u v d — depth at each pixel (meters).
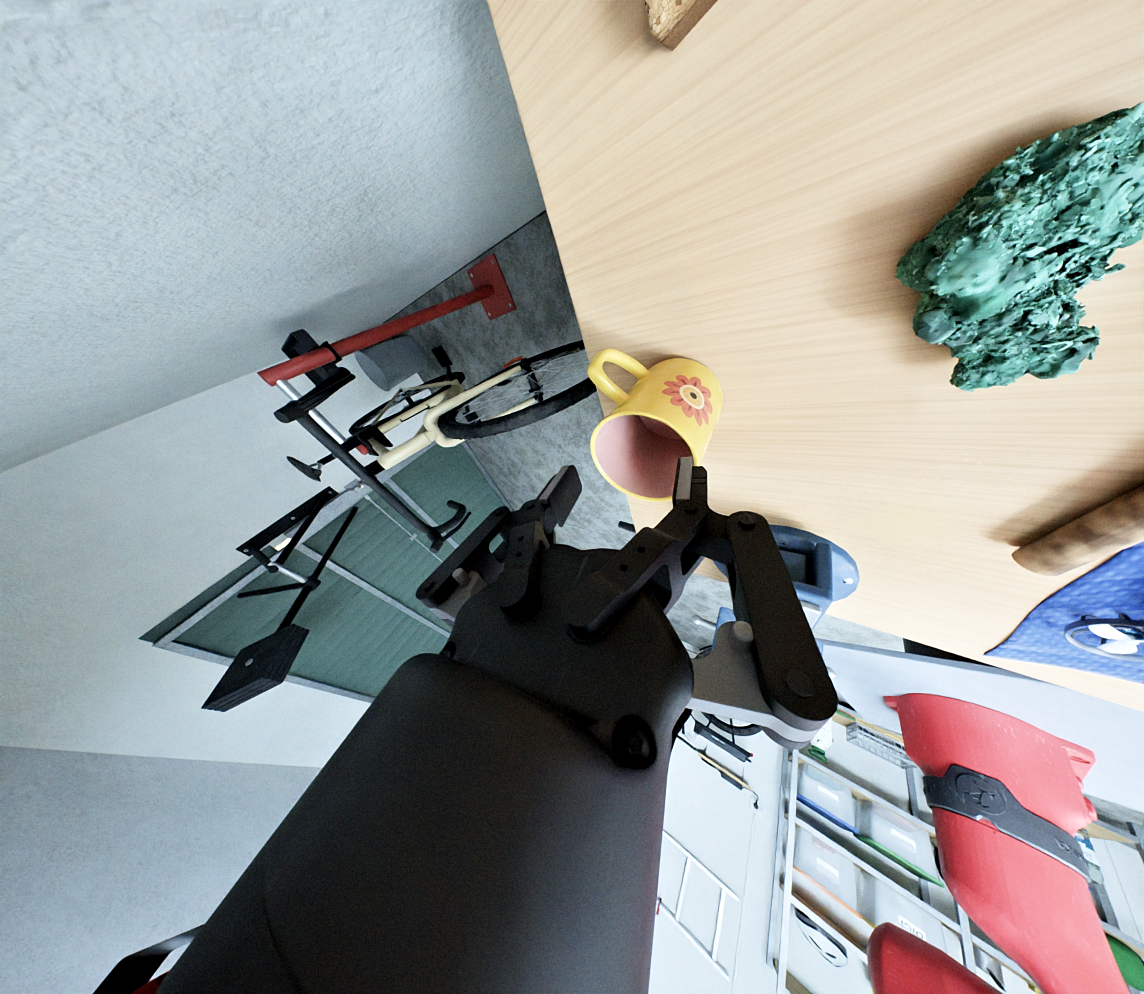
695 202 0.159
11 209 0.210
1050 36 0.086
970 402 0.157
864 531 0.247
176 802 1.290
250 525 1.551
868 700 0.510
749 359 0.201
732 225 0.157
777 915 1.869
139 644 1.307
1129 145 0.084
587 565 0.095
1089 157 0.086
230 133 0.235
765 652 0.058
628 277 0.204
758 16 0.110
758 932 1.847
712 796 2.363
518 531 0.114
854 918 1.770
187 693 1.451
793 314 0.171
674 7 0.105
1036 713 0.326
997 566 0.209
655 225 0.175
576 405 1.499
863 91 0.110
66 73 0.155
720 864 2.098
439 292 1.436
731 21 0.114
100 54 0.154
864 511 0.234
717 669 0.064
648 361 0.242
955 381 0.141
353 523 1.953
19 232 0.229
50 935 0.804
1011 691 0.323
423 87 0.276
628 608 0.077
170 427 1.289
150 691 1.353
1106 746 0.305
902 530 0.228
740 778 2.384
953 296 0.117
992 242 0.100
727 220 0.157
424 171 0.418
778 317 0.176
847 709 2.176
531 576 0.091
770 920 1.842
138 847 1.085
